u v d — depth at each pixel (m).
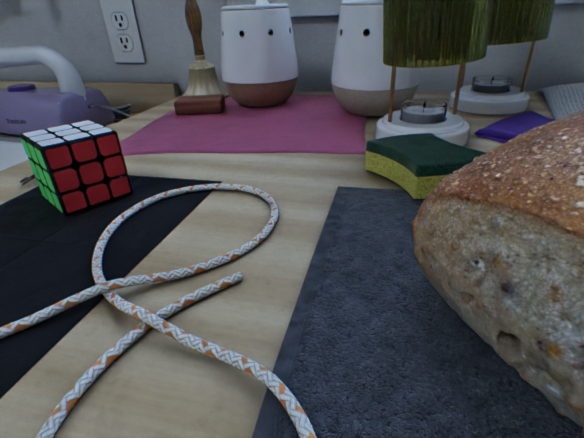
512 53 0.634
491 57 0.643
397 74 0.481
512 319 0.134
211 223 0.288
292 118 0.544
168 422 0.151
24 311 0.211
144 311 0.191
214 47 0.747
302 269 0.233
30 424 0.153
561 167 0.137
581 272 0.118
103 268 0.242
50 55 0.631
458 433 0.138
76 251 0.261
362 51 0.476
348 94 0.508
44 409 0.158
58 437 0.148
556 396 0.130
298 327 0.186
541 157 0.146
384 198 0.303
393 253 0.237
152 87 0.795
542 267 0.127
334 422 0.143
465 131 0.404
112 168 0.319
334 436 0.139
